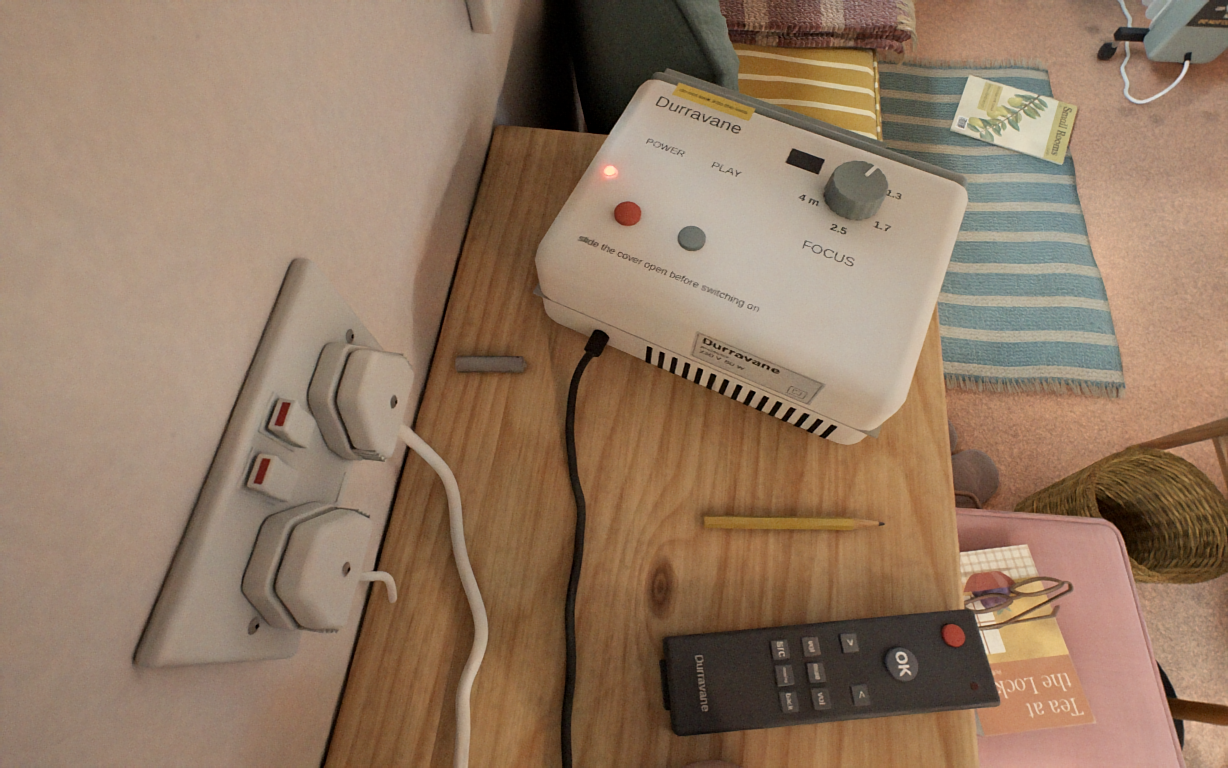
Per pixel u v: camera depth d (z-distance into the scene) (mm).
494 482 381
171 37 178
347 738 326
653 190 359
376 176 311
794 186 361
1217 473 1231
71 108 151
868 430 344
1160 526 1062
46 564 159
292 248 247
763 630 330
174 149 183
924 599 354
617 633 347
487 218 460
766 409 375
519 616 351
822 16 994
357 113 285
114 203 165
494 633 347
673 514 374
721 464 386
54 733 168
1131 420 1275
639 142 373
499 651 343
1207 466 1237
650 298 333
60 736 169
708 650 325
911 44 1710
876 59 1024
